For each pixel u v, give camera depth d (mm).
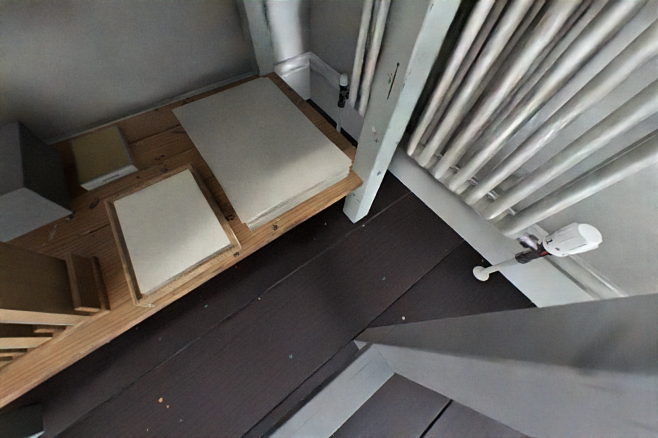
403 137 571
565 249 387
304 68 846
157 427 435
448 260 620
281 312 543
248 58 721
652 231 353
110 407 448
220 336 514
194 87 689
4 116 504
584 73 329
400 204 708
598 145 288
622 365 66
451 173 515
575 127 365
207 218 422
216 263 395
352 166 520
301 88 904
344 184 494
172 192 449
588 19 303
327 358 499
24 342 299
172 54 600
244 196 416
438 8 234
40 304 284
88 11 468
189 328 521
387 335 310
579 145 302
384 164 466
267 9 654
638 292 405
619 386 65
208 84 706
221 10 594
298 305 552
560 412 89
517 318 126
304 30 762
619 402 67
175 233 405
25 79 484
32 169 400
